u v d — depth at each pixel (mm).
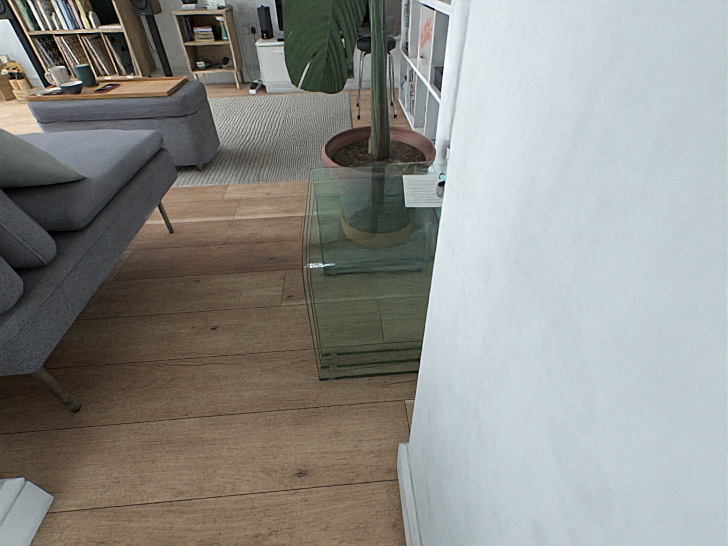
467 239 311
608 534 151
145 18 3316
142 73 3311
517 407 231
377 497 817
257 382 1047
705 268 104
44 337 807
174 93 1857
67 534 774
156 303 1299
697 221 106
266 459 884
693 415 110
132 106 1816
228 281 1382
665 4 112
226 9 3115
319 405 989
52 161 938
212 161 2202
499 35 228
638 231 127
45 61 3205
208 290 1346
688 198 108
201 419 965
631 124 128
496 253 251
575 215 162
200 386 1040
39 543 763
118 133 1338
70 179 1009
